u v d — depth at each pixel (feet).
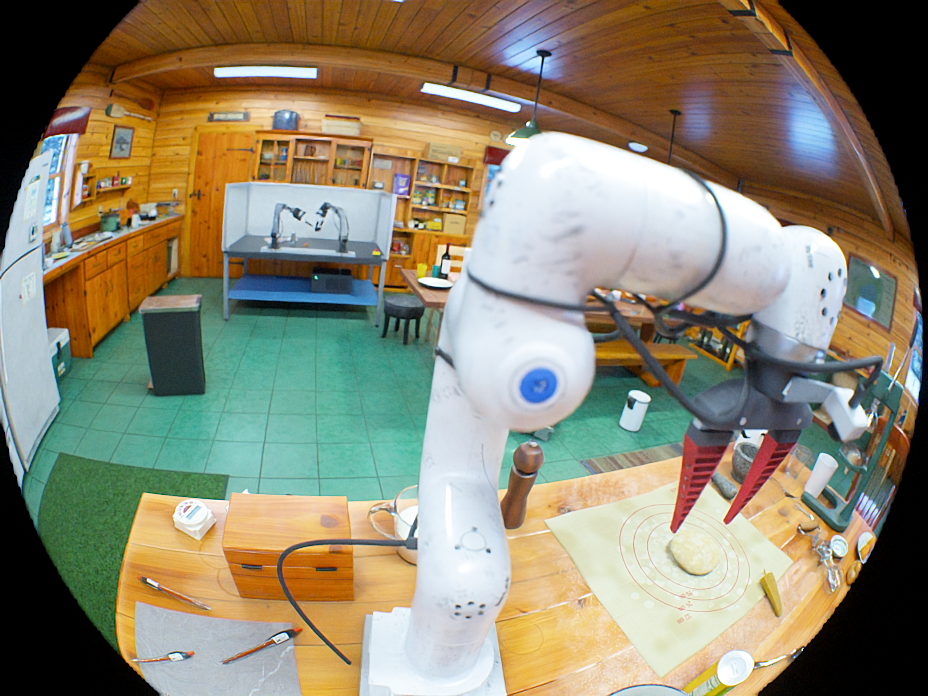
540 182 0.573
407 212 17.777
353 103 15.647
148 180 13.652
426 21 7.473
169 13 4.697
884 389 1.865
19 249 3.241
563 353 0.655
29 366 4.081
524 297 0.625
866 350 9.738
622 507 2.558
